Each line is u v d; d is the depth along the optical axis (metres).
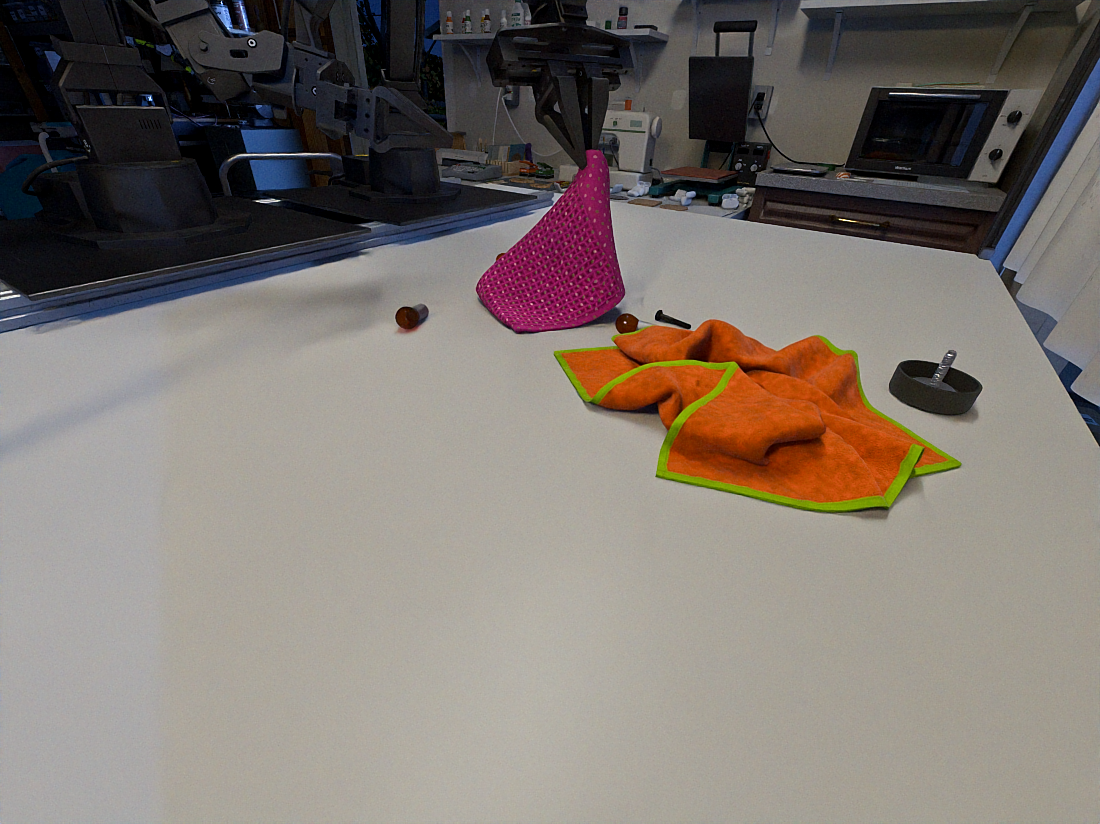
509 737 0.177
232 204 0.795
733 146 1.974
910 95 1.467
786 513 0.283
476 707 0.185
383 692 0.189
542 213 1.032
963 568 0.254
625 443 0.336
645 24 2.091
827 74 1.841
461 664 0.199
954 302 0.635
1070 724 0.189
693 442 0.314
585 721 0.183
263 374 0.396
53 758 0.166
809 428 0.298
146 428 0.327
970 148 1.479
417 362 0.425
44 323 0.460
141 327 0.462
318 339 0.456
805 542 0.265
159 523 0.256
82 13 0.508
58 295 0.440
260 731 0.175
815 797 0.165
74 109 0.530
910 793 0.168
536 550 0.252
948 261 0.825
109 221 0.579
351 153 3.392
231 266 0.586
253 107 3.435
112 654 0.197
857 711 0.190
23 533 0.247
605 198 0.482
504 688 0.192
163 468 0.293
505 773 0.168
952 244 1.458
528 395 0.385
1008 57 1.584
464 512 0.273
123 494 0.273
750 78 1.682
